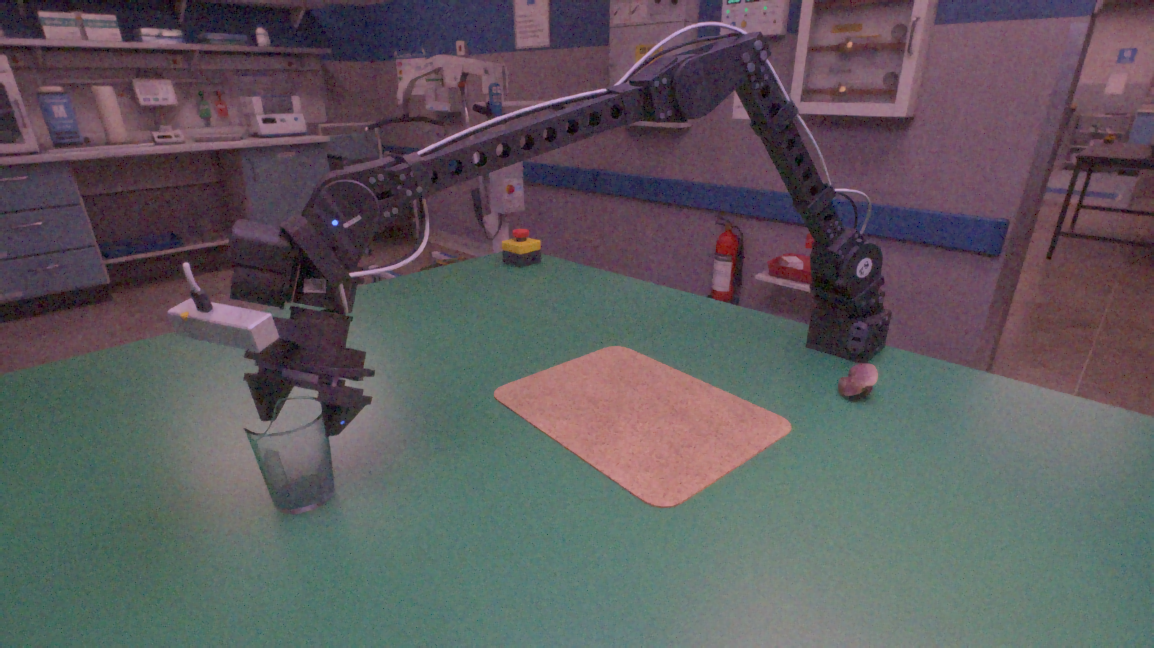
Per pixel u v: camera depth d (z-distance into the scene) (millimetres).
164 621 466
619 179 3271
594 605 480
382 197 596
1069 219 5624
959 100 2092
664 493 609
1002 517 574
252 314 475
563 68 3363
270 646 445
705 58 627
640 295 1194
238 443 702
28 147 3112
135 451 687
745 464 659
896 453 677
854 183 2430
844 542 545
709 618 468
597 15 3089
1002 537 549
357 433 722
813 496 607
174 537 554
